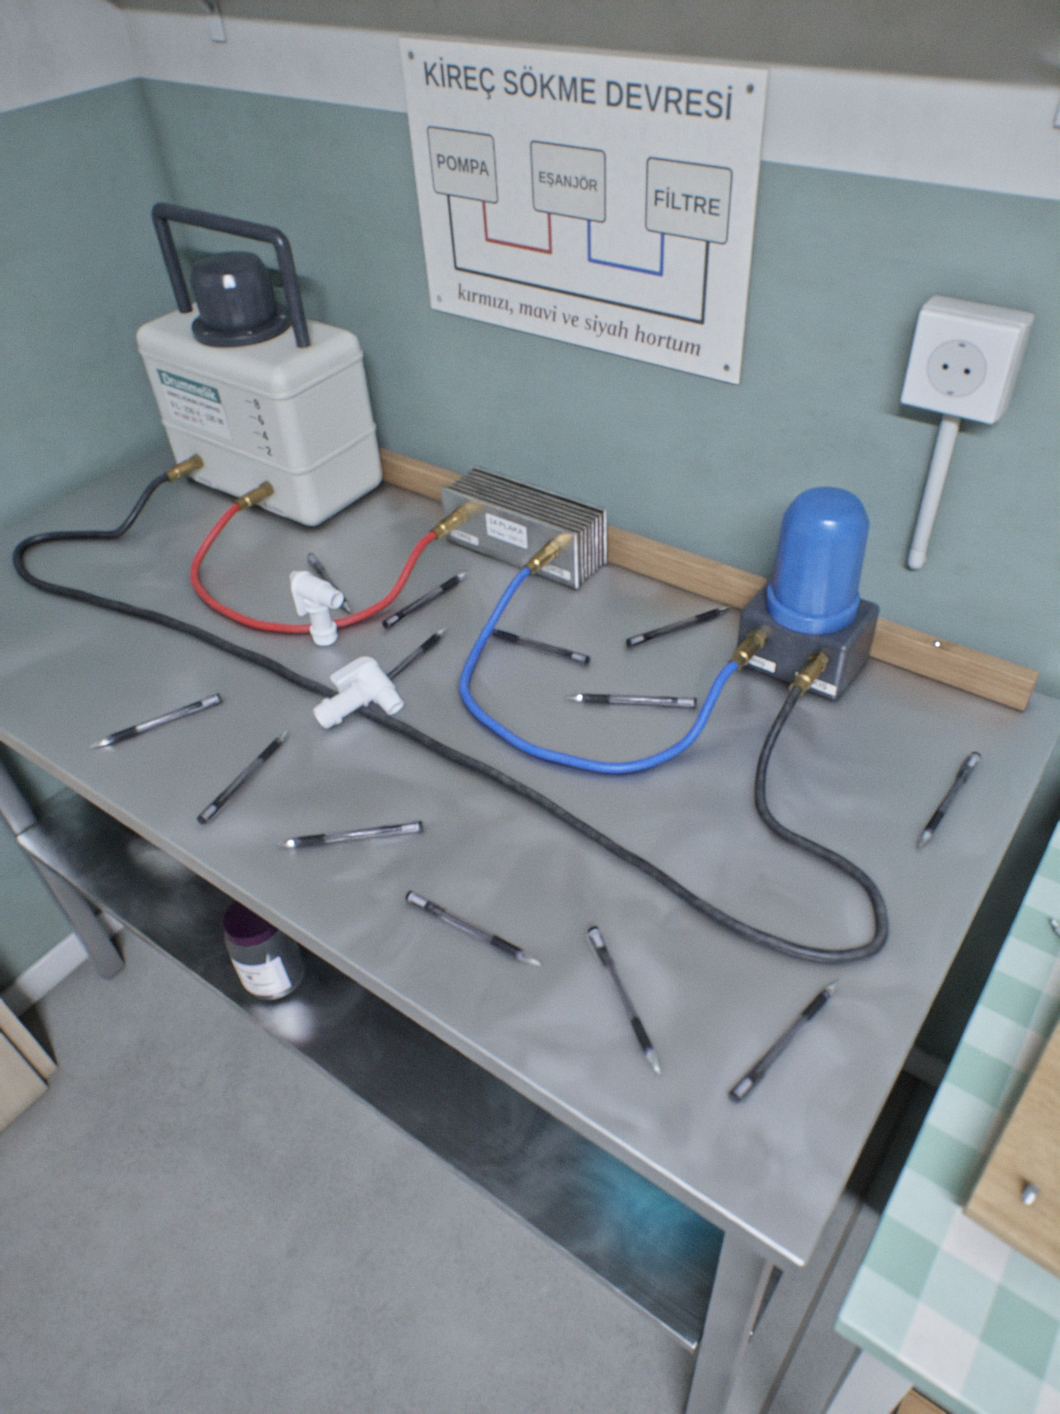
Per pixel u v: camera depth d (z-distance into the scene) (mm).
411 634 1144
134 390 1457
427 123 1072
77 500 1400
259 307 1214
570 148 991
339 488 1311
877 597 1093
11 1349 1344
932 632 1078
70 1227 1456
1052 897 890
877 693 1036
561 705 1045
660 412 1119
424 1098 1156
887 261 881
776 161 887
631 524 1244
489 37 977
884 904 835
